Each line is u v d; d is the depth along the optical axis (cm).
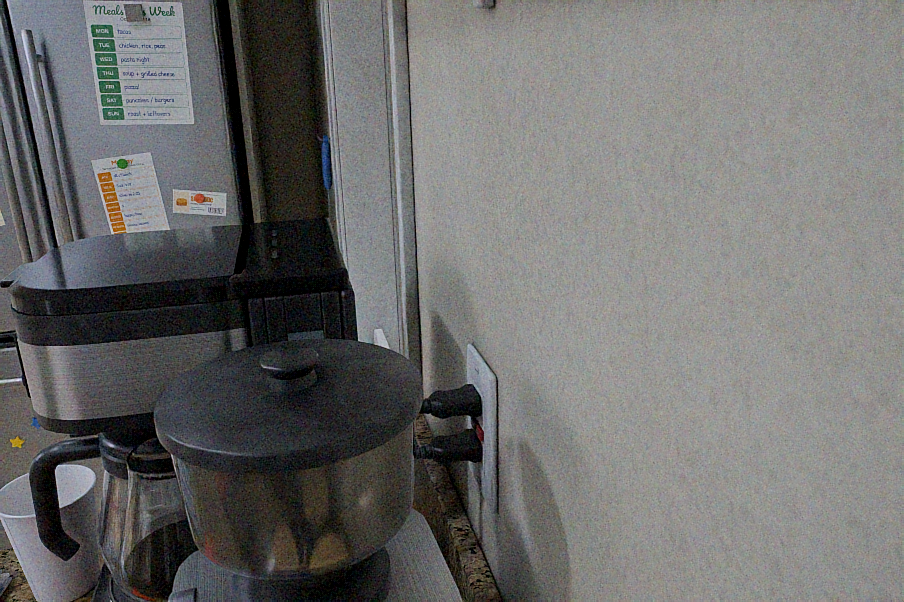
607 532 33.9
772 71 19.5
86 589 71.4
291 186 270.0
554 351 38.6
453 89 55.0
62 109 170.0
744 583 23.2
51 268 55.3
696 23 22.8
